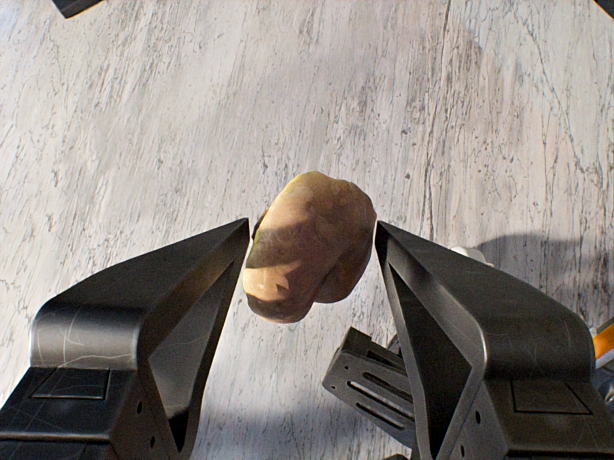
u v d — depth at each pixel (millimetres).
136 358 71
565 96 409
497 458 66
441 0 439
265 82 419
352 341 242
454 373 105
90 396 68
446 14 434
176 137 406
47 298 371
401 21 433
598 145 397
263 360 355
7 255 381
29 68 427
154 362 107
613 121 402
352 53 425
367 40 429
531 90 412
